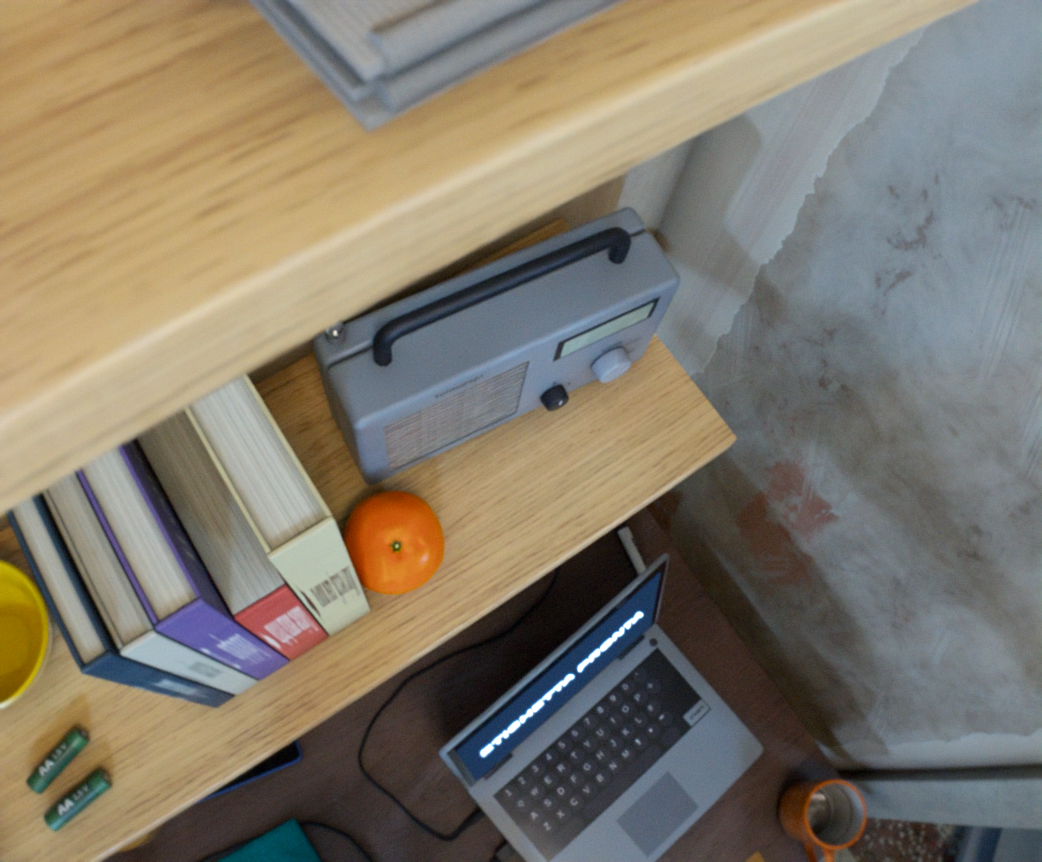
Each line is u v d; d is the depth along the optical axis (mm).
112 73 118
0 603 550
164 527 357
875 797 1061
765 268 754
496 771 1007
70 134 113
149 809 522
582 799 1002
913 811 986
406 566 555
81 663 330
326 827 979
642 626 1034
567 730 1031
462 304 497
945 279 577
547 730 1029
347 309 126
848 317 691
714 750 1035
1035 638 670
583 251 516
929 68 495
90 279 105
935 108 508
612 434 647
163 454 426
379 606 585
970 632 749
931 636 809
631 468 638
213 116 116
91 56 119
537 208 136
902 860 1695
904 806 998
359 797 999
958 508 685
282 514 364
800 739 1066
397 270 126
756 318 806
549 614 1101
